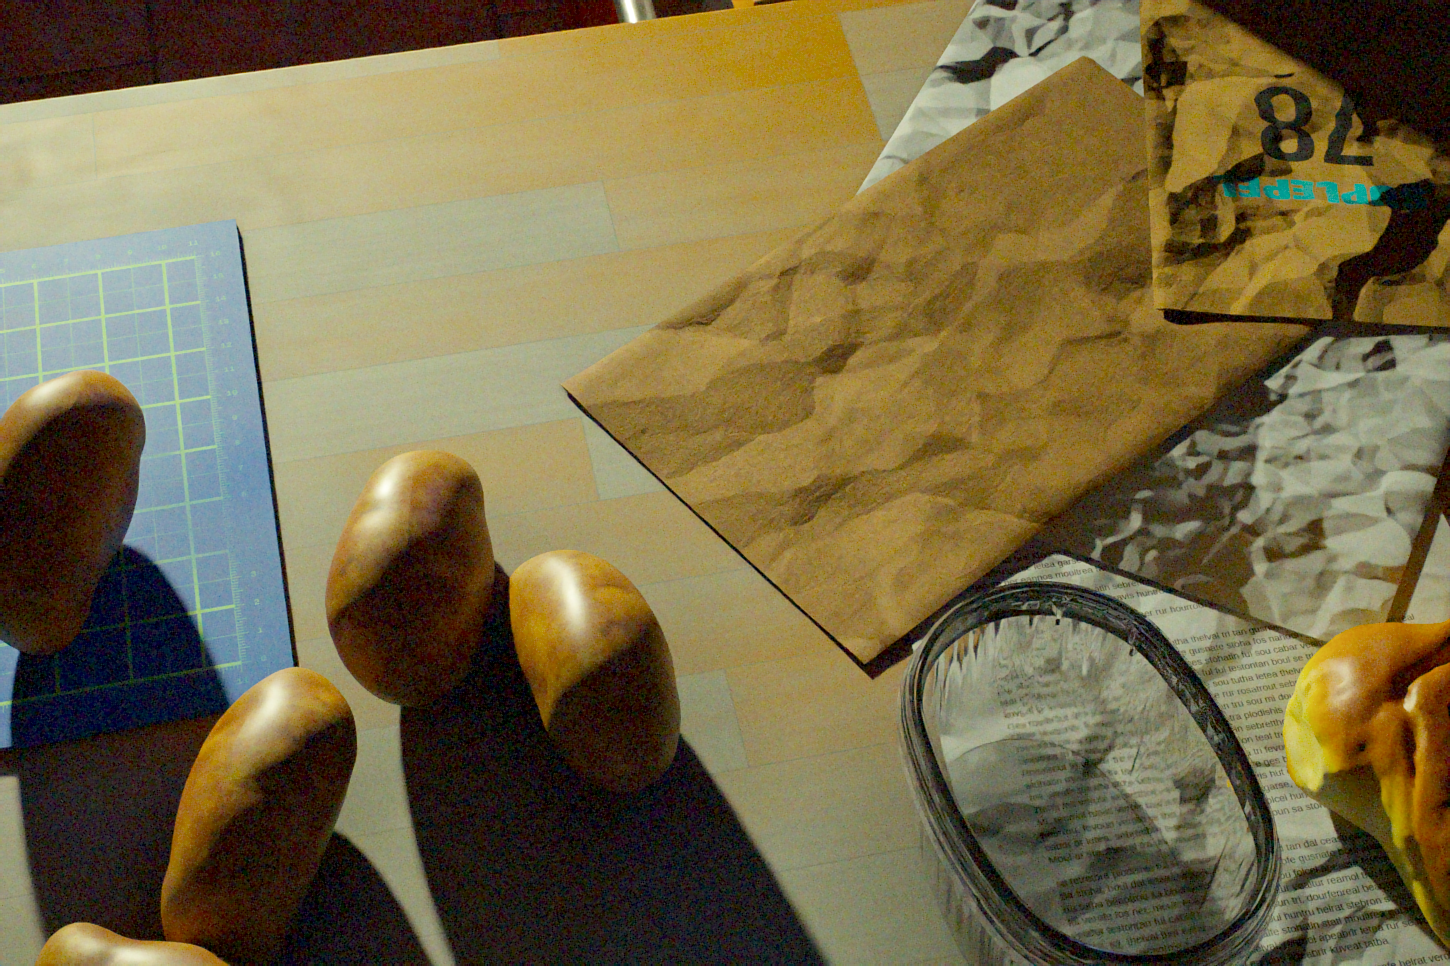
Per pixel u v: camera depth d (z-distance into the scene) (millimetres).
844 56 1084
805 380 960
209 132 1049
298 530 915
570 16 2225
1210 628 890
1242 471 935
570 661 806
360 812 839
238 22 2482
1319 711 832
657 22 1097
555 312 986
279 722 796
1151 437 943
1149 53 1082
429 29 2478
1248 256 1005
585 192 1029
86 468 866
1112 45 1089
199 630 882
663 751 806
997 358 970
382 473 873
